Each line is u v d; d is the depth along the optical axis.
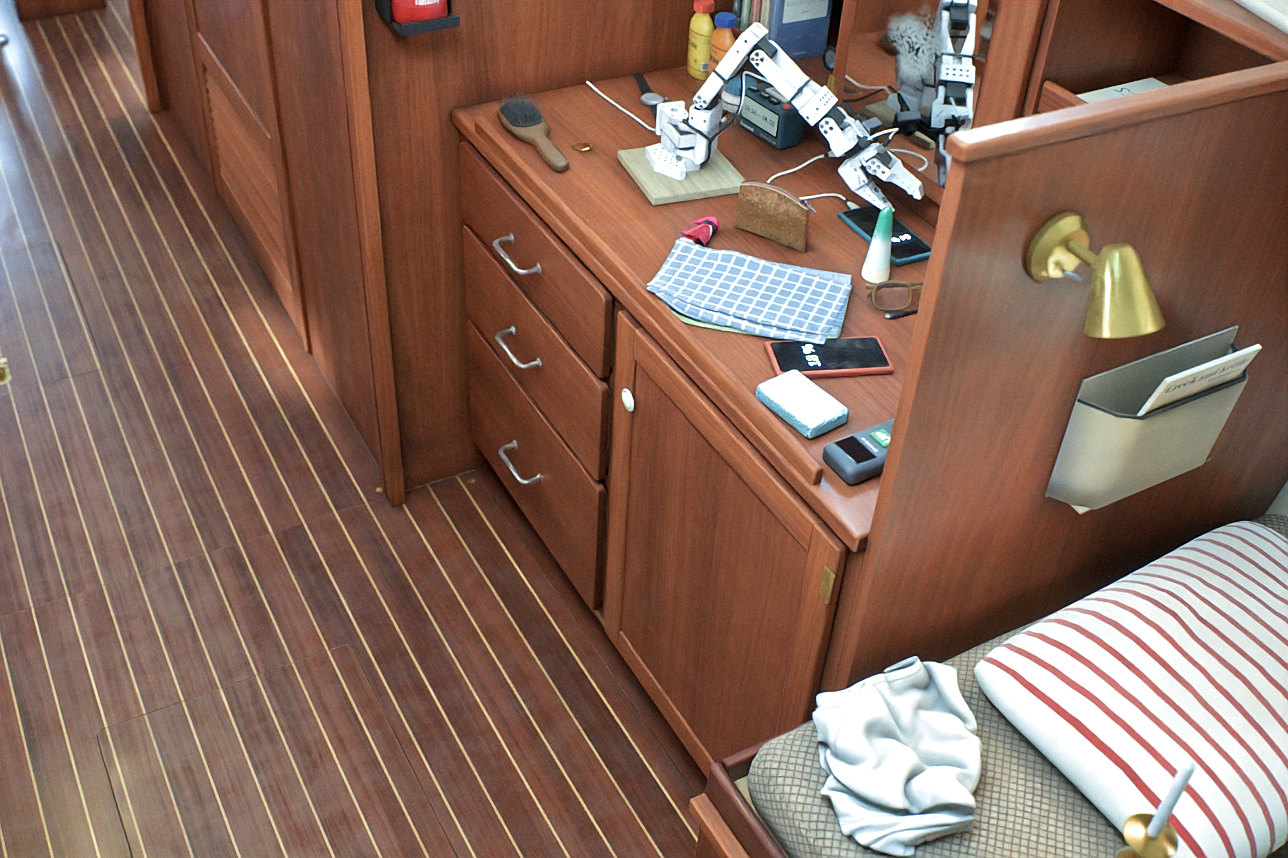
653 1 2.199
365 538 2.480
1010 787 1.398
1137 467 1.464
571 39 2.165
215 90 3.080
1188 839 1.270
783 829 1.400
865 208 1.925
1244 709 1.354
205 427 2.705
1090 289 1.299
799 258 1.825
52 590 2.333
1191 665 1.389
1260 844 1.279
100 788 2.020
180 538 2.453
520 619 2.344
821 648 1.539
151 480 2.572
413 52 2.036
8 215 3.316
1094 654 1.414
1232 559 1.541
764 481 1.537
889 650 1.537
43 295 3.045
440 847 1.978
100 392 2.776
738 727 1.819
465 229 2.217
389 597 2.367
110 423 2.699
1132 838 1.168
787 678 1.630
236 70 2.807
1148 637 1.416
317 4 2.088
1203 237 1.348
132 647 2.243
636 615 2.044
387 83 2.046
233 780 2.047
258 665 2.229
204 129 3.307
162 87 3.766
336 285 2.521
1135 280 1.143
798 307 1.700
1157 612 1.442
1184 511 1.723
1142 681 1.381
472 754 2.113
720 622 1.772
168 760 2.068
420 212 2.221
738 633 1.731
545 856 1.976
